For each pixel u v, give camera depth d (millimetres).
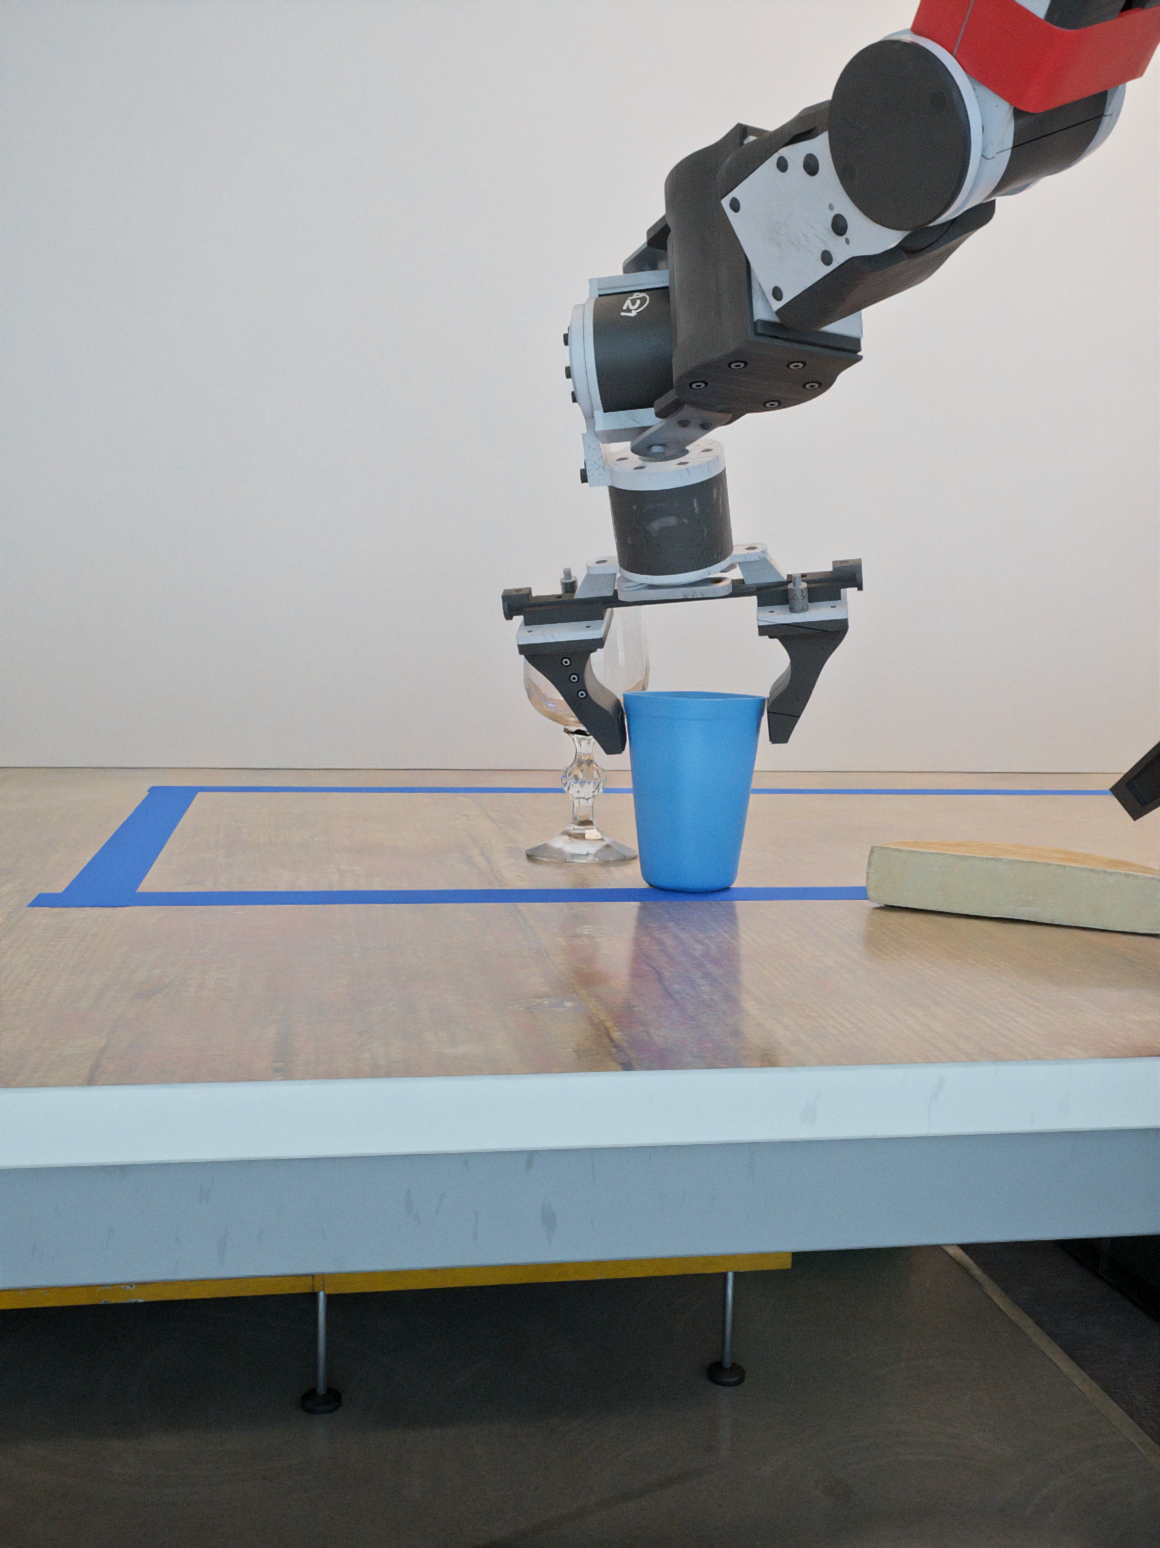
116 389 1242
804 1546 1395
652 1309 1860
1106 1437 1592
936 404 1354
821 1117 482
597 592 739
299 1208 469
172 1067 463
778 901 752
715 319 586
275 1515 1423
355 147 1250
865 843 950
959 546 1373
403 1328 1797
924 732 1388
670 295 637
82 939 634
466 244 1273
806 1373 1712
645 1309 1860
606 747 773
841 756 1378
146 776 1221
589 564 734
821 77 1304
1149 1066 498
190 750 1285
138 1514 1420
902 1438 1581
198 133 1229
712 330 584
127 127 1220
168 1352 1727
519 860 856
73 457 1243
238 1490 1462
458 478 1294
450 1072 464
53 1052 476
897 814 1092
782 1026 525
